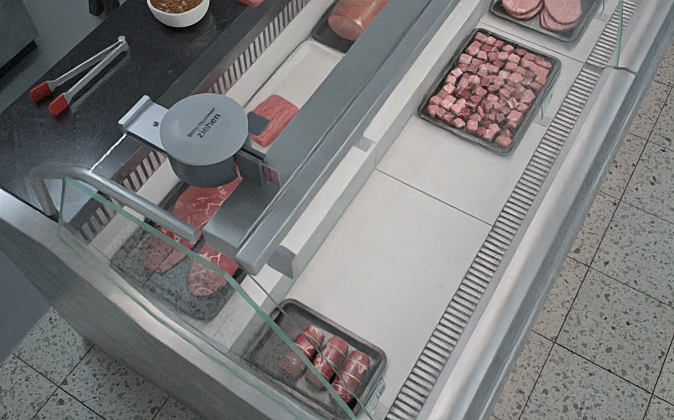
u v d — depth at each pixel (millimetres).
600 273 2148
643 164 2369
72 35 2764
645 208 2273
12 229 1262
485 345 1390
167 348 1317
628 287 2120
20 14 2498
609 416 1910
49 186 1282
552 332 2046
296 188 897
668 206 2275
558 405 1930
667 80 2574
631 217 2255
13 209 1256
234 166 882
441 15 1067
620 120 1785
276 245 874
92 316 1564
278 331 908
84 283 1276
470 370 1362
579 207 1651
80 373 2007
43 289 1685
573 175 1610
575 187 1594
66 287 1443
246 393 1290
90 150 1326
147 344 1422
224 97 903
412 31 1048
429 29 1050
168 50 1467
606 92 1752
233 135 865
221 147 855
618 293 2110
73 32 2773
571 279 2139
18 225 1237
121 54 1463
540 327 2056
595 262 2169
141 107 967
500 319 1420
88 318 1630
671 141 2420
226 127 867
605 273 2148
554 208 1561
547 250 1509
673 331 2041
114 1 2505
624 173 2350
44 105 1390
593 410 1920
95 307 1431
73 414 1943
